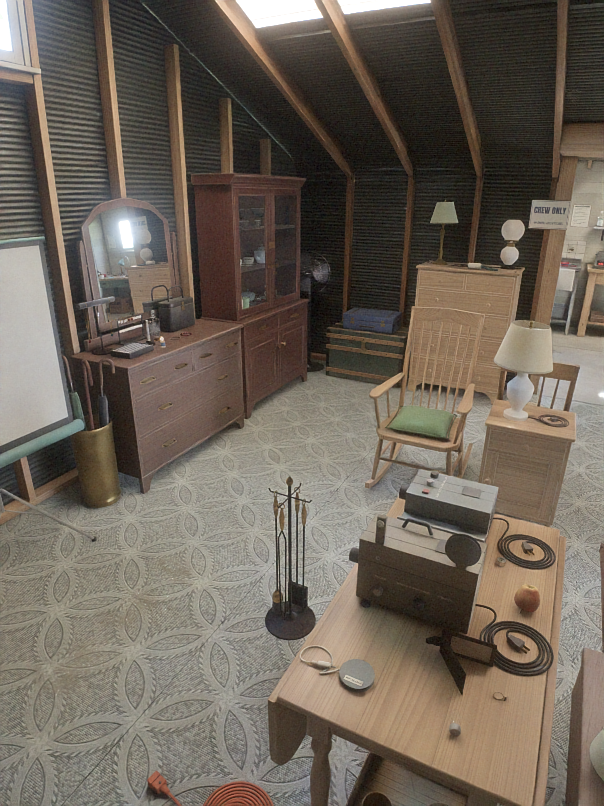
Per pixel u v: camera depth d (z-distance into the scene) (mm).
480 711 998
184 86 3556
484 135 3946
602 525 2831
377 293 5216
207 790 1534
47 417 2504
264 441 3801
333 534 2762
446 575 1140
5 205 2584
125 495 3101
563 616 2205
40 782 1537
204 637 2101
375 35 3035
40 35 2558
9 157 2556
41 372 2429
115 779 1556
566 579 2426
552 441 2430
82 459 2846
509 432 2510
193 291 3928
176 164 3568
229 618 2200
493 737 946
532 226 4278
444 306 4403
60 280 2888
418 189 4695
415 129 4056
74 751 1636
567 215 4130
